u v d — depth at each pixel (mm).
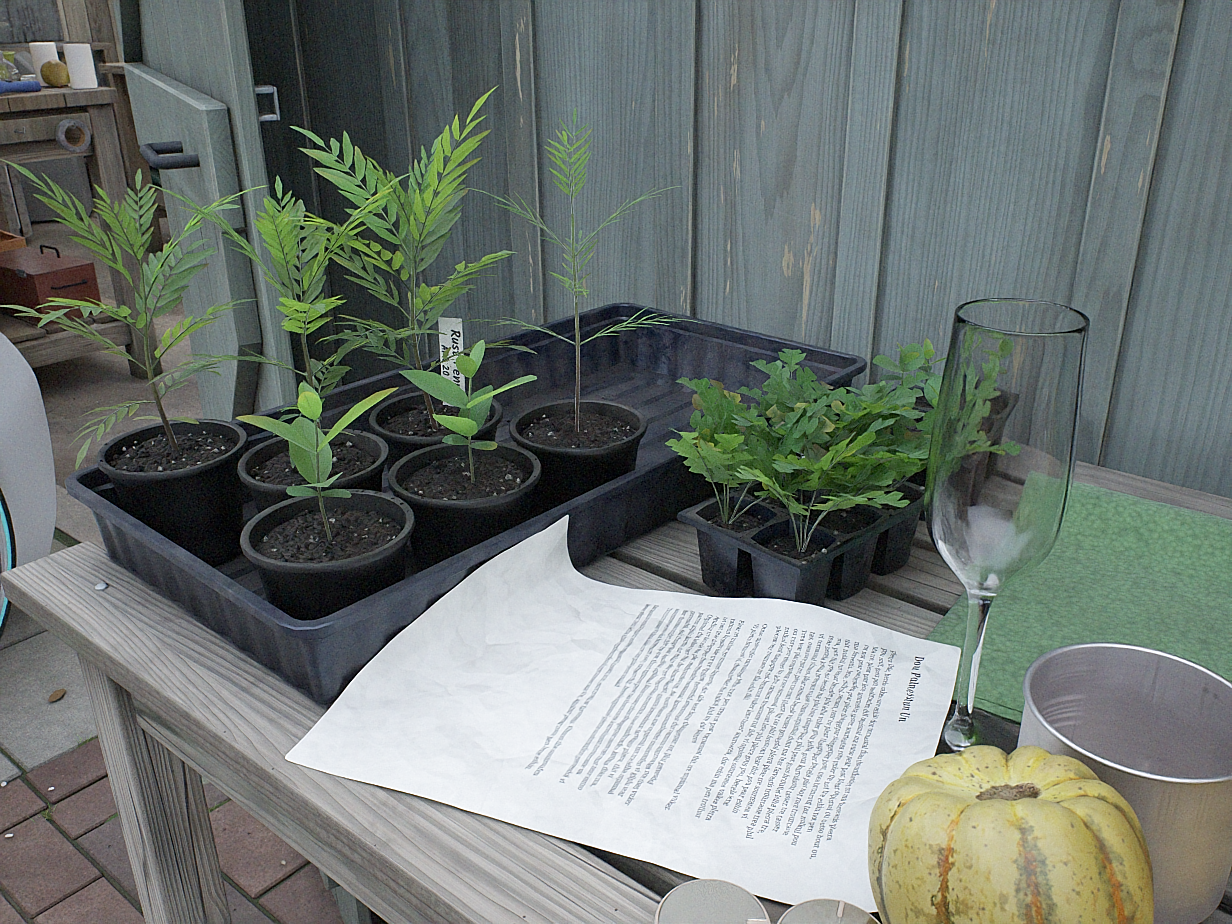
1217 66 724
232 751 537
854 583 649
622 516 700
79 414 3181
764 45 936
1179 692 459
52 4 6436
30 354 3183
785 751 522
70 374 3513
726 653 600
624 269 1120
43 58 3226
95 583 684
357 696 564
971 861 351
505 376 947
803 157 946
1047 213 826
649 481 708
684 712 552
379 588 566
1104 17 758
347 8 1268
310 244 655
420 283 1330
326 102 1349
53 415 3176
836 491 609
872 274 929
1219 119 733
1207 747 454
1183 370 798
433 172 629
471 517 610
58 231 5590
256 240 973
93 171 3212
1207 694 449
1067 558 687
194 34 1041
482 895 446
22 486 1955
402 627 581
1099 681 473
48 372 3534
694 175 1022
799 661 590
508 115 1145
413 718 553
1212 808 395
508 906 440
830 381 833
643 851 463
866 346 955
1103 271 805
